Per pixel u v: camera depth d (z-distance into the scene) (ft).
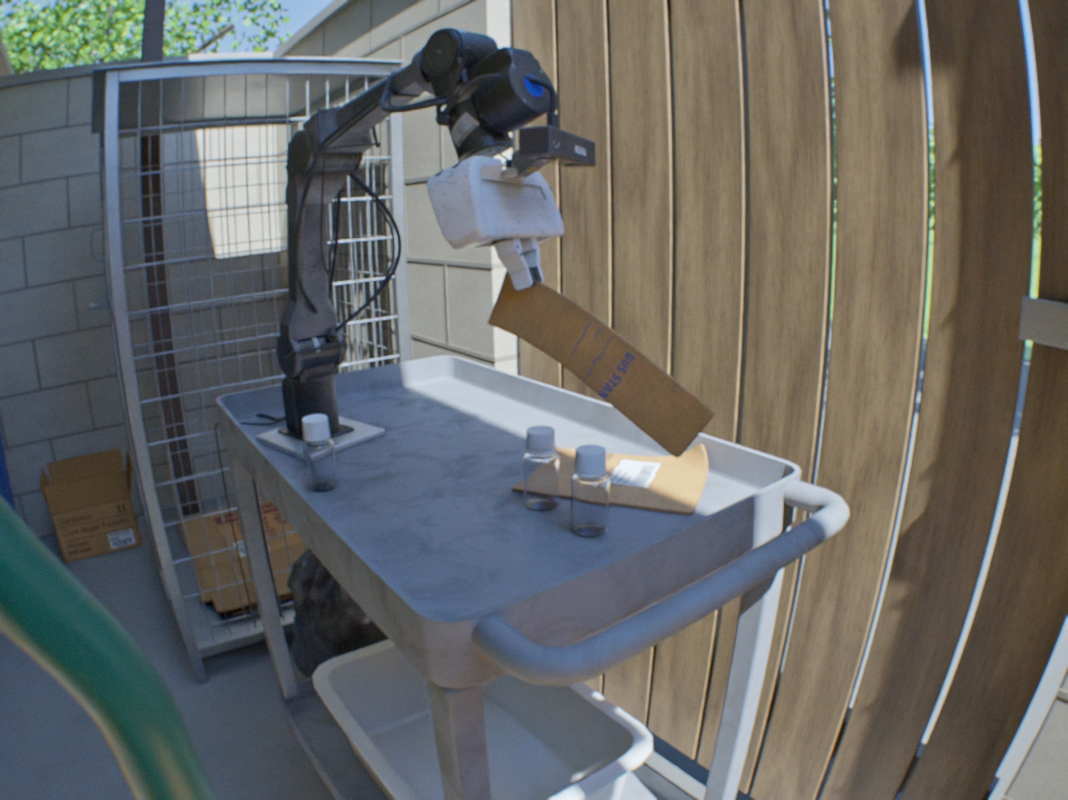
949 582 2.495
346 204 6.134
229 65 4.163
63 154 6.558
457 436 3.212
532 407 3.612
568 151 1.923
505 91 1.844
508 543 2.179
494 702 4.126
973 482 2.364
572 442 3.103
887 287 2.564
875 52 2.324
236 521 7.018
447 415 3.536
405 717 3.944
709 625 3.758
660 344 3.718
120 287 4.088
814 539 1.877
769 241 3.012
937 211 2.300
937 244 2.333
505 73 1.837
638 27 3.337
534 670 1.369
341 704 3.298
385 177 5.713
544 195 2.290
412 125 5.179
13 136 6.059
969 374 2.320
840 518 1.972
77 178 6.758
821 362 2.911
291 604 5.701
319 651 4.585
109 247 3.975
